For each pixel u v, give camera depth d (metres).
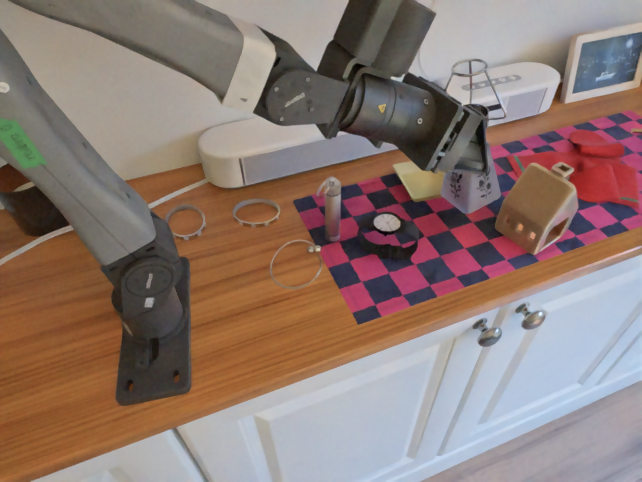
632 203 0.675
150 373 0.490
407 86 0.458
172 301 0.503
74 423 0.464
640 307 0.861
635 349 1.040
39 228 0.639
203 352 0.518
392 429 0.792
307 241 0.607
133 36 0.306
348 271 0.597
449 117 0.451
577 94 0.875
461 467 1.125
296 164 0.716
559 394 1.065
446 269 0.597
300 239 0.640
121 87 0.641
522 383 0.895
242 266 0.607
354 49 0.393
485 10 0.777
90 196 0.366
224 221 0.668
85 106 0.640
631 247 0.620
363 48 0.392
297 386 0.557
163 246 0.435
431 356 0.650
